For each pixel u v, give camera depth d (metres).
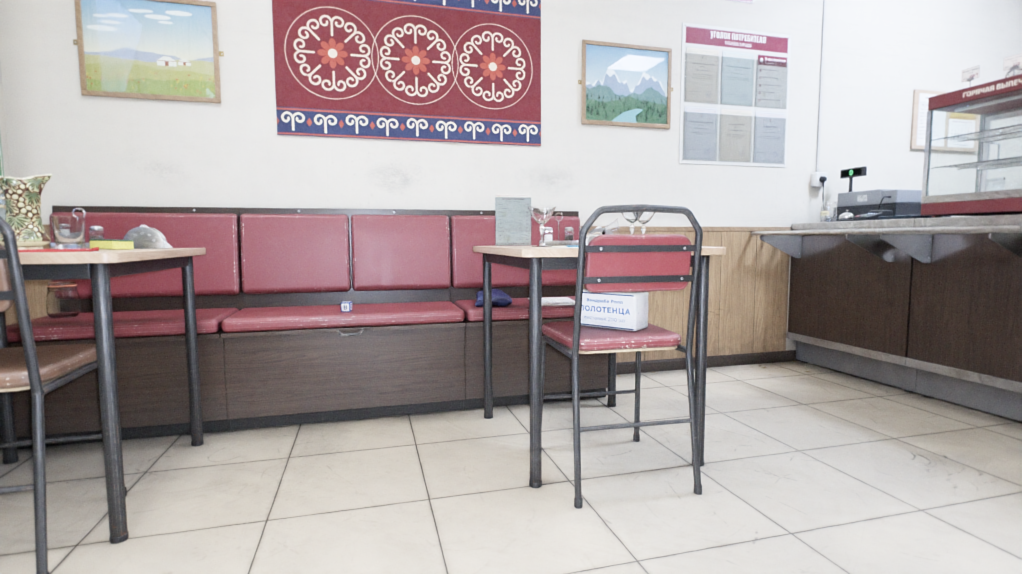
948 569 1.263
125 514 1.399
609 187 2.988
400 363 2.326
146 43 2.346
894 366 2.776
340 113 2.578
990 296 2.275
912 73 3.483
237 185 2.493
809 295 3.206
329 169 2.593
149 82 2.359
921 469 1.809
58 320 2.058
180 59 2.385
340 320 2.190
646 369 3.137
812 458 1.903
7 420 1.873
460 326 2.330
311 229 2.521
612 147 2.973
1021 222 2.158
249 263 2.451
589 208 2.967
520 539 1.397
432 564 1.291
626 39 2.941
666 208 1.534
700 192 3.143
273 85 2.498
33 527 1.465
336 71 2.558
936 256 2.486
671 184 3.088
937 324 2.490
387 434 2.154
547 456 1.930
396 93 2.638
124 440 2.100
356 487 1.694
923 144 3.535
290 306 2.465
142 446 2.038
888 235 2.428
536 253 1.576
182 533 1.432
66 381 1.342
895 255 2.678
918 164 3.559
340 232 2.555
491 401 2.337
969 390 2.432
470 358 2.407
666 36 3.003
